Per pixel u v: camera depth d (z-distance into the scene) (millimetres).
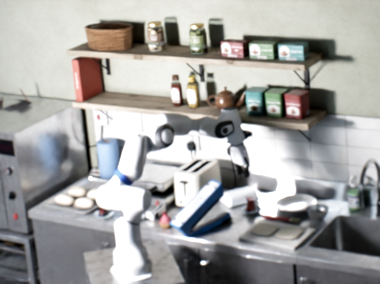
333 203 4929
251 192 5026
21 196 5187
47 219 5085
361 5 4691
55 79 5730
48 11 5646
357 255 4340
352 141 4857
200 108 5097
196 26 4984
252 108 4902
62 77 5700
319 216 4712
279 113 4833
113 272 4320
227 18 5070
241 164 4811
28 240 5207
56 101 5645
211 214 4918
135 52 5159
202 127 4777
